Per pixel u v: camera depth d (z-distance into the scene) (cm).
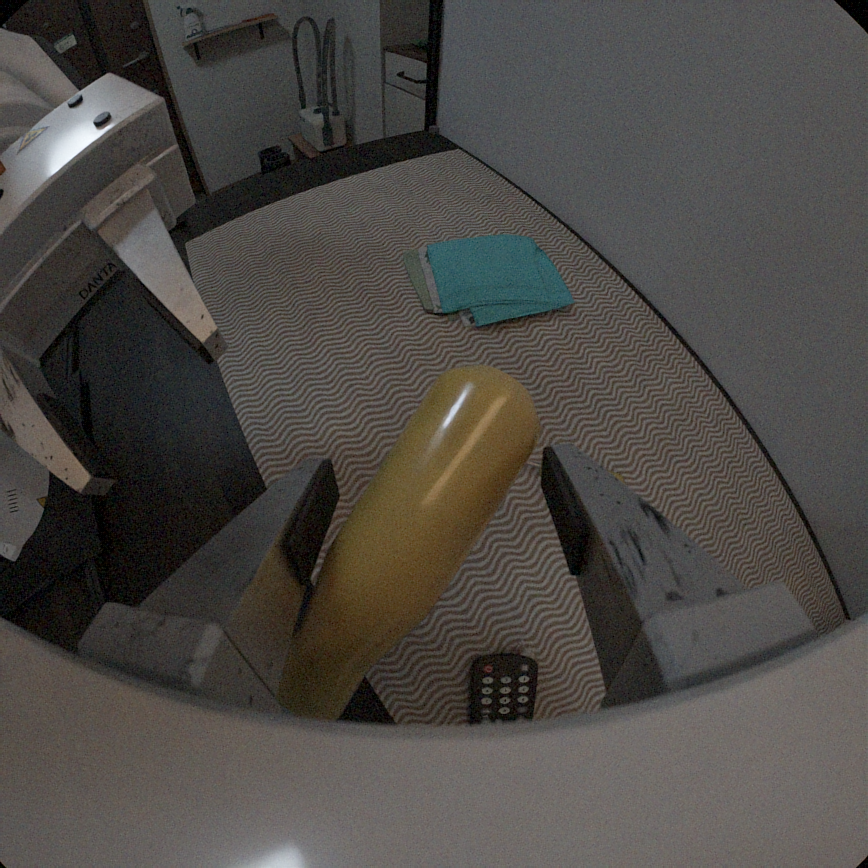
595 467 8.1
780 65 15.2
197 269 52.8
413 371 46.0
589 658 34.0
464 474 8.0
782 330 34.8
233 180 175.5
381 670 33.2
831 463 34.0
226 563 6.0
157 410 42.8
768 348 38.0
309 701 7.4
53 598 32.0
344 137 142.4
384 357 46.6
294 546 7.0
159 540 36.6
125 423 41.9
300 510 7.8
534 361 47.4
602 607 5.8
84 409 42.4
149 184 7.8
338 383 44.9
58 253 7.3
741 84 20.8
